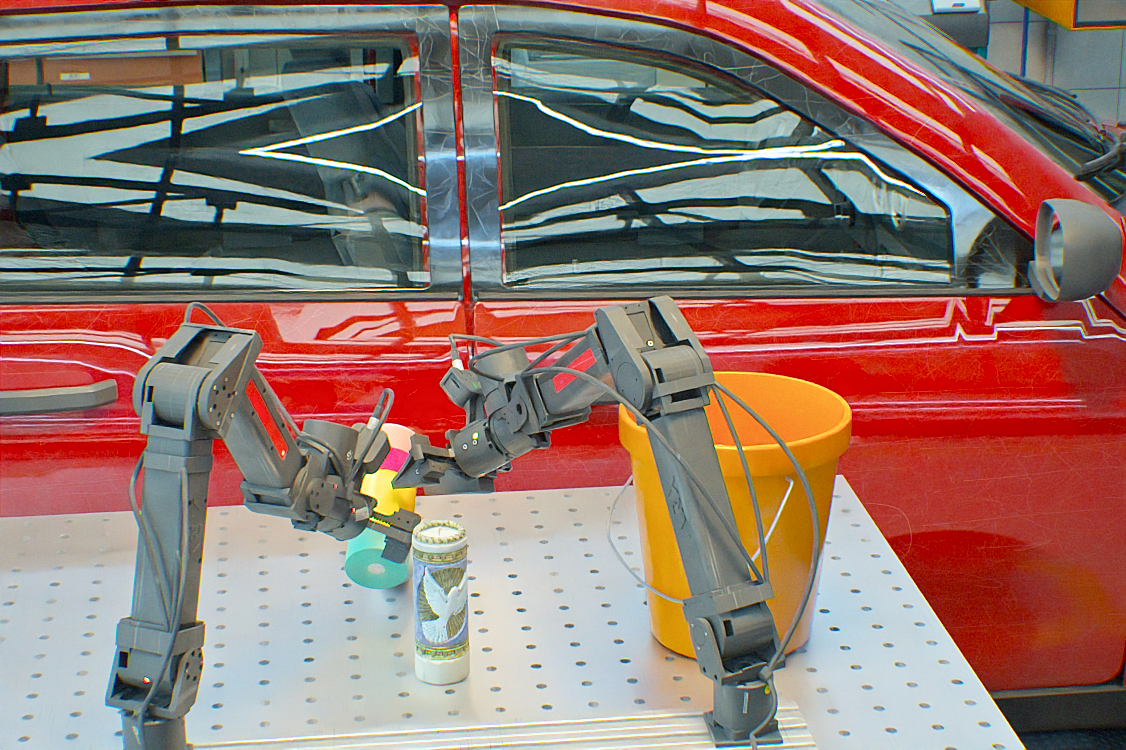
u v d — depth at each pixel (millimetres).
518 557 2906
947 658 2620
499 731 2375
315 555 2918
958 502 3451
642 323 2409
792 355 3371
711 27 3386
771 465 2492
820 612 2741
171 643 2171
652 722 2391
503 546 2940
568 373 2441
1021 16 6528
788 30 3415
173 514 2253
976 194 3438
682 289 3369
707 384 2360
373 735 2374
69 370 3239
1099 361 3432
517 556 2909
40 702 2536
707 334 3359
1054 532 3490
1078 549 3508
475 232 3334
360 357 3293
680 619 2608
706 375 2361
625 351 2356
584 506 3066
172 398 2245
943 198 3427
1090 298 3445
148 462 2261
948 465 3425
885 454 3405
